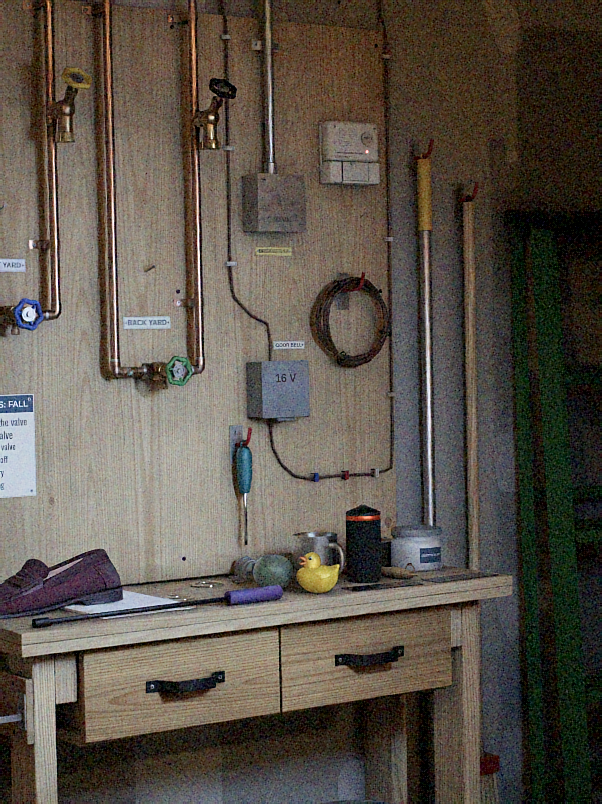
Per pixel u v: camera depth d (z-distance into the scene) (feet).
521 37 11.977
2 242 9.844
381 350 11.307
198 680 9.279
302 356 10.972
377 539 10.302
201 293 10.388
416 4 11.481
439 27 11.589
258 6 10.812
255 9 10.801
